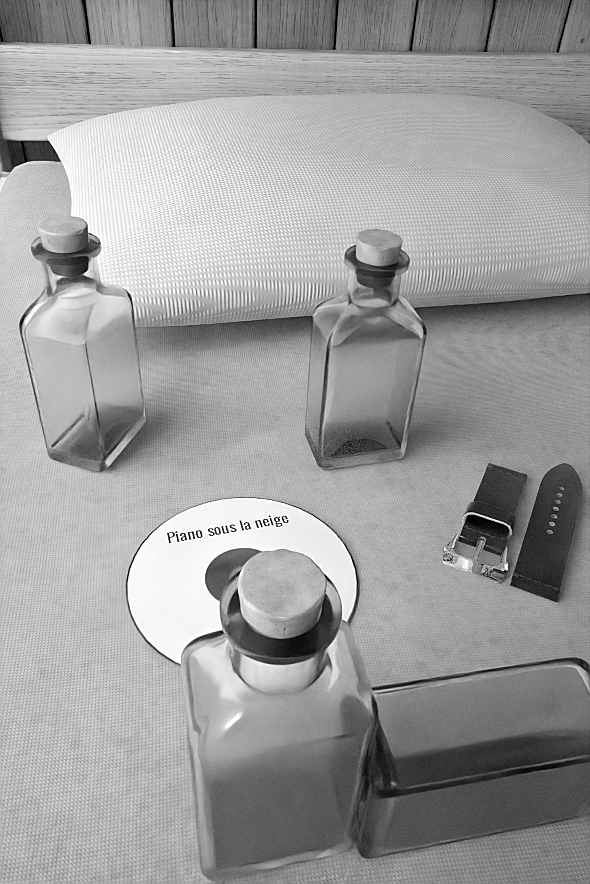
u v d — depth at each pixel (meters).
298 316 0.557
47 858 0.271
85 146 0.664
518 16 0.908
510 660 0.346
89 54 0.816
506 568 0.385
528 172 0.593
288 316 0.548
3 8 0.825
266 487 0.432
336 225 0.522
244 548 0.391
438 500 0.430
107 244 0.500
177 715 0.317
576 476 0.445
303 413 0.490
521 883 0.272
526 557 0.390
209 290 0.500
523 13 0.907
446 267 0.540
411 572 0.386
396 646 0.349
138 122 0.656
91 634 0.347
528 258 0.553
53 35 0.848
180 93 0.854
